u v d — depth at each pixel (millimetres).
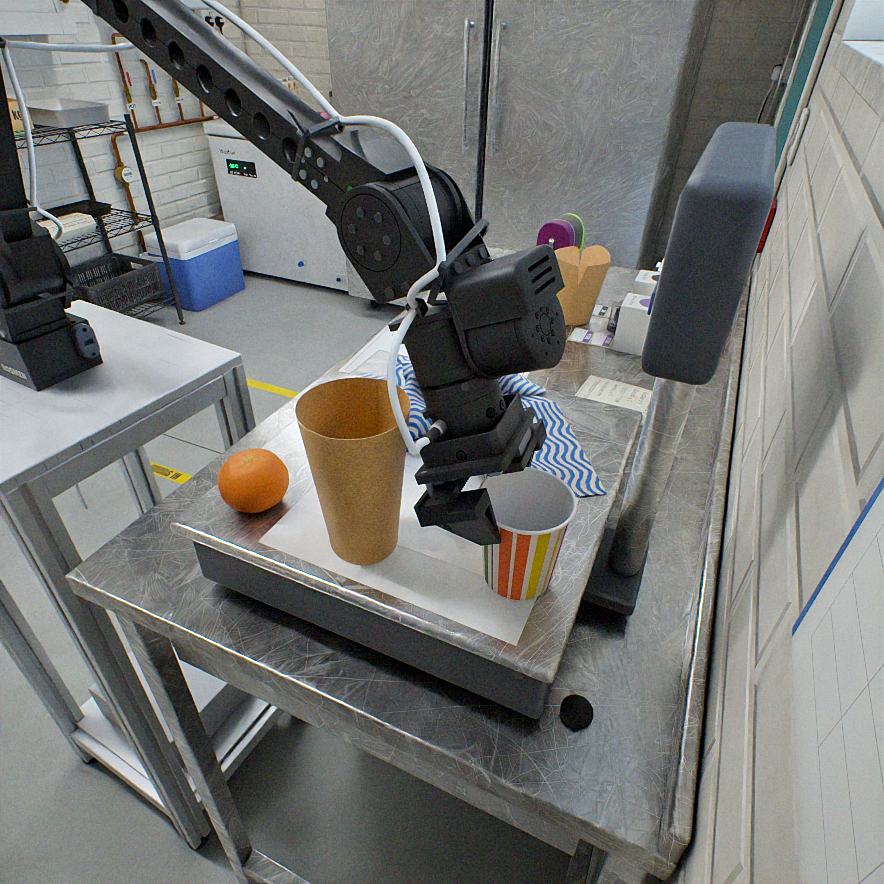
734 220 311
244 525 557
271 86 410
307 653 556
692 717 471
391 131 367
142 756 1009
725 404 852
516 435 436
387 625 510
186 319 3237
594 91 2260
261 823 1254
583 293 1097
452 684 533
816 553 319
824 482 340
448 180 402
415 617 476
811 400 427
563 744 491
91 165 2959
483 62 2378
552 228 1251
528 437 468
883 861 139
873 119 503
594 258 1138
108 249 3115
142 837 1233
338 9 2492
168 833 1238
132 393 791
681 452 820
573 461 642
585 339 1096
